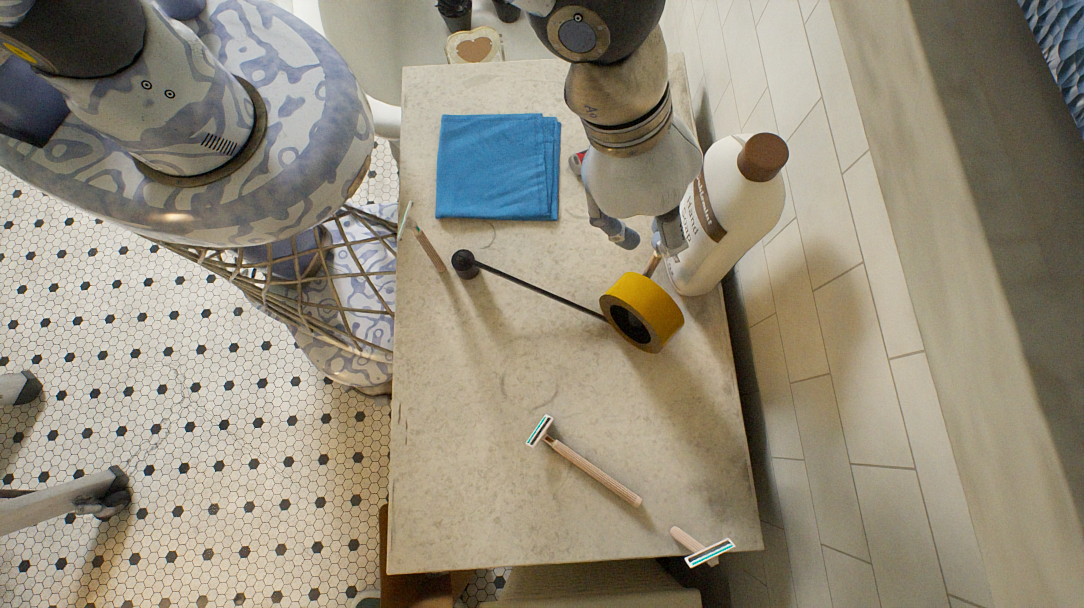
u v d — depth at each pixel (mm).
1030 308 64
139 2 439
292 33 615
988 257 66
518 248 621
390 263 1190
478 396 570
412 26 1520
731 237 429
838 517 435
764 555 599
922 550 336
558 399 568
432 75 695
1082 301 64
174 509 1280
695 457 550
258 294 1033
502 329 592
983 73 73
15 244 1491
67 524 1271
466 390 572
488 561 521
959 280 70
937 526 321
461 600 1191
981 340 67
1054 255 65
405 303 601
